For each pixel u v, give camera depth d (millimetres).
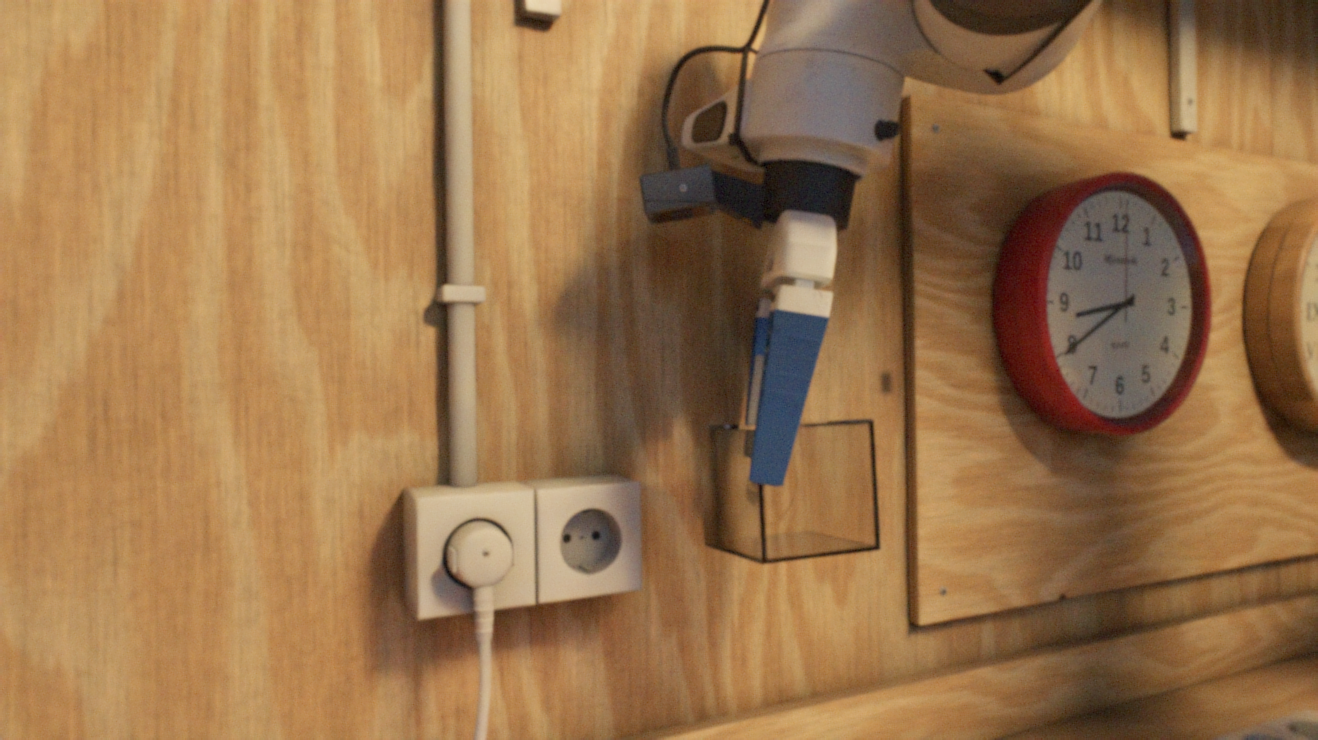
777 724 583
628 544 508
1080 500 730
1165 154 784
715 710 586
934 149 660
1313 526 884
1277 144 884
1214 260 815
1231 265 826
